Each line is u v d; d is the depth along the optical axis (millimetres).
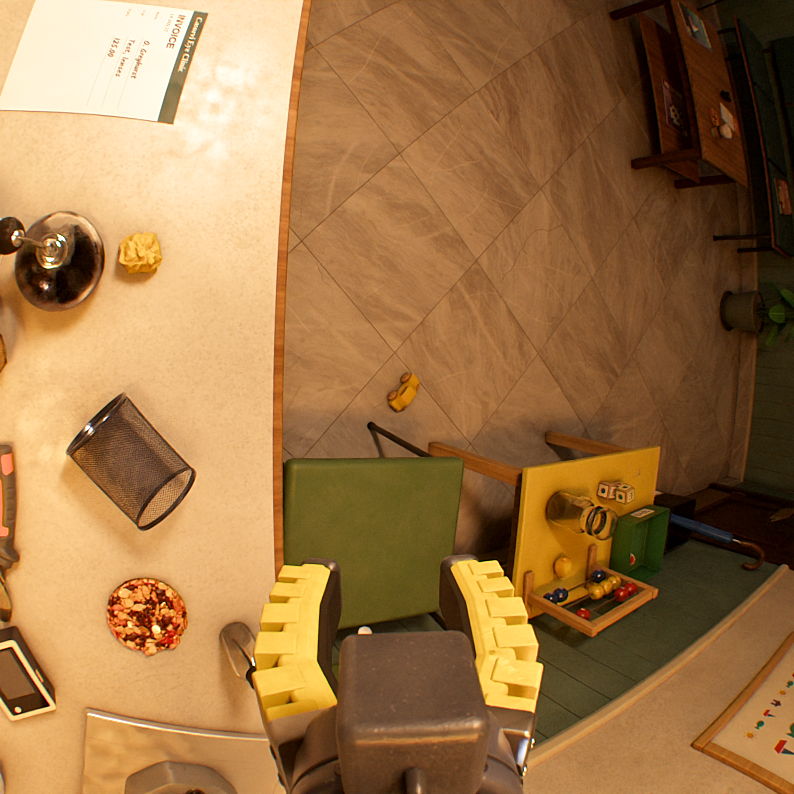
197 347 502
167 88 446
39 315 416
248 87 491
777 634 1191
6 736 393
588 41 2050
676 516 1954
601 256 2164
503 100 1812
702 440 2828
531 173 1913
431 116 1660
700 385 2744
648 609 1486
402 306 1681
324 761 84
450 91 1688
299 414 1541
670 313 2498
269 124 510
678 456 2684
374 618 1167
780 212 2338
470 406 1865
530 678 117
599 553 1563
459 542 1908
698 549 1947
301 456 1557
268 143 512
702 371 2743
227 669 545
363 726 66
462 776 67
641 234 2313
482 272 1833
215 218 495
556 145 1972
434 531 1228
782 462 2744
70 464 445
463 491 1890
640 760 814
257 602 559
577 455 2201
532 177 1917
